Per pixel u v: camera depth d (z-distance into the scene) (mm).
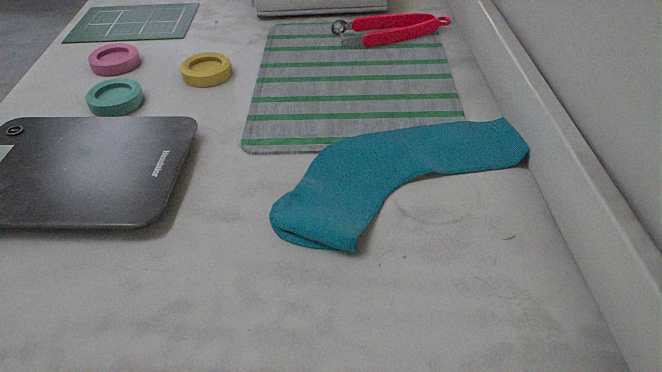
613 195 378
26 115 621
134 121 570
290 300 403
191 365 364
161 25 800
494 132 556
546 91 488
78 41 767
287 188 504
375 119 581
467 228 455
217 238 456
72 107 631
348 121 580
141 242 456
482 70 652
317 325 385
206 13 835
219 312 397
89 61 686
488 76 628
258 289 413
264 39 755
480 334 375
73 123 571
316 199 475
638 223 356
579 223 410
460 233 450
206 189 507
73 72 699
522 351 363
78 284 423
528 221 458
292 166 529
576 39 448
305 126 576
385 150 534
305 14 801
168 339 381
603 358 357
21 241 462
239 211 482
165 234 462
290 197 480
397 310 393
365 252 438
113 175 500
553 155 453
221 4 861
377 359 363
